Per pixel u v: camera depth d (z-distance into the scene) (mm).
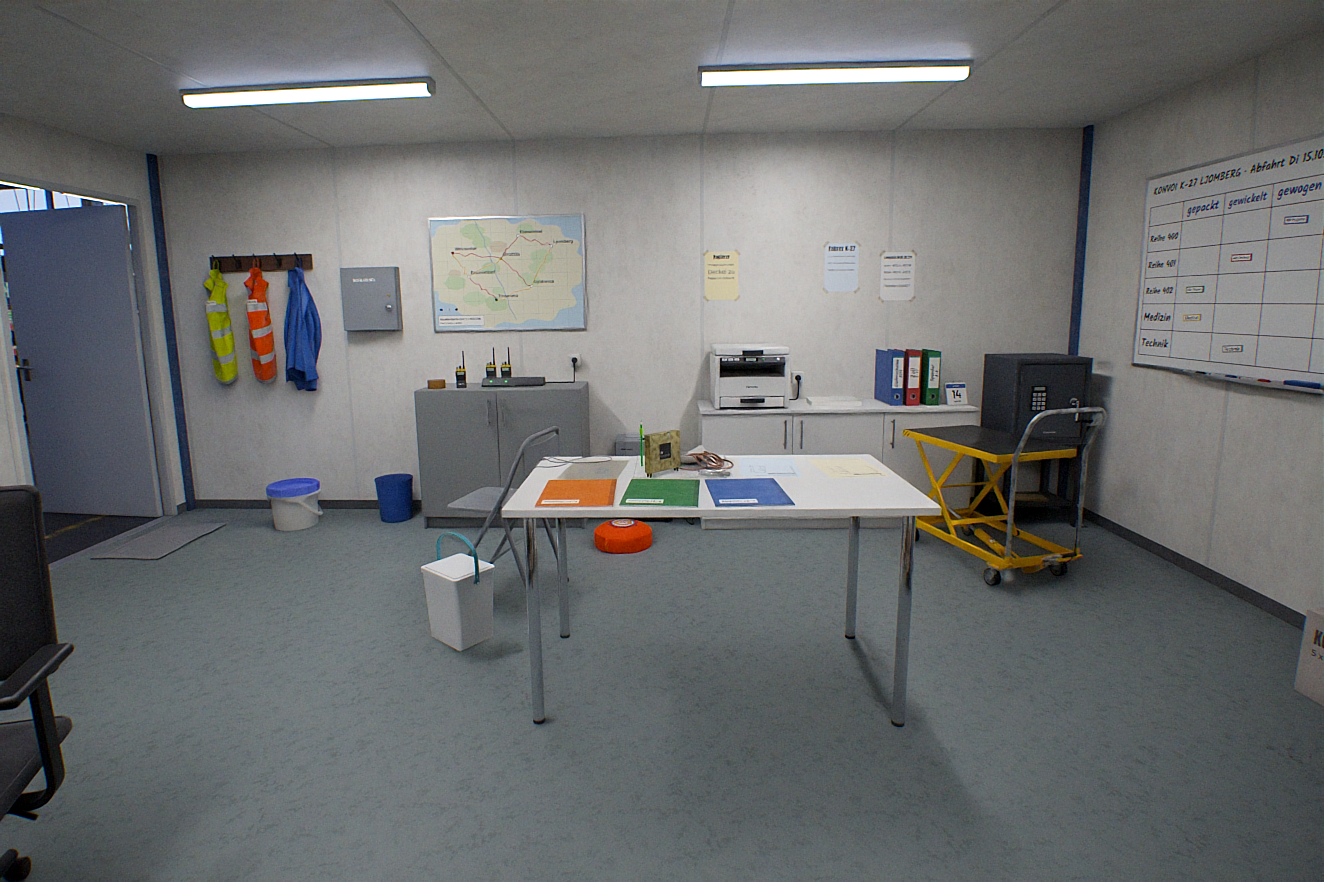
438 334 4377
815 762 1959
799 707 2234
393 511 4258
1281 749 1925
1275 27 2474
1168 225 3350
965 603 2980
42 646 1435
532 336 4352
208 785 1883
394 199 4259
